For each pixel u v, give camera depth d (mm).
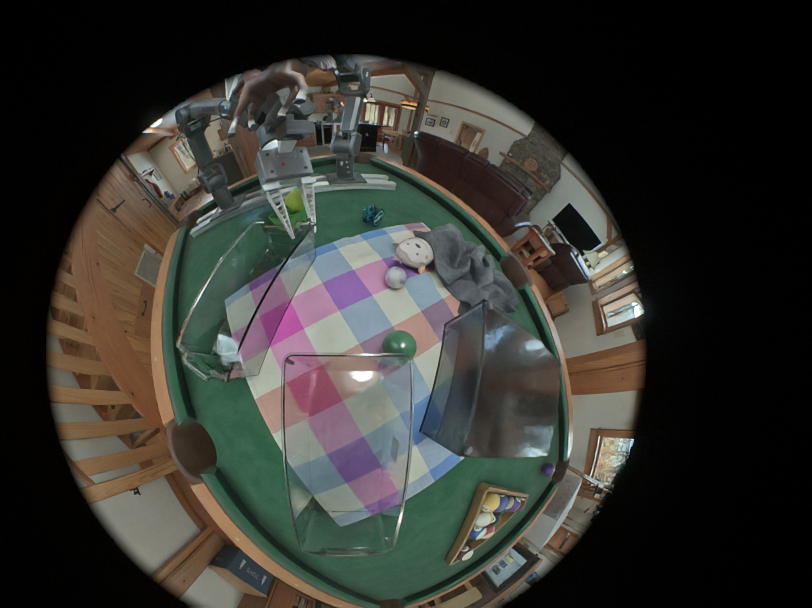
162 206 633
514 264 322
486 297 248
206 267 312
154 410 560
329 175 359
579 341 460
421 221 349
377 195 375
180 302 291
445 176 1352
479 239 351
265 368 261
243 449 230
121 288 383
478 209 1399
